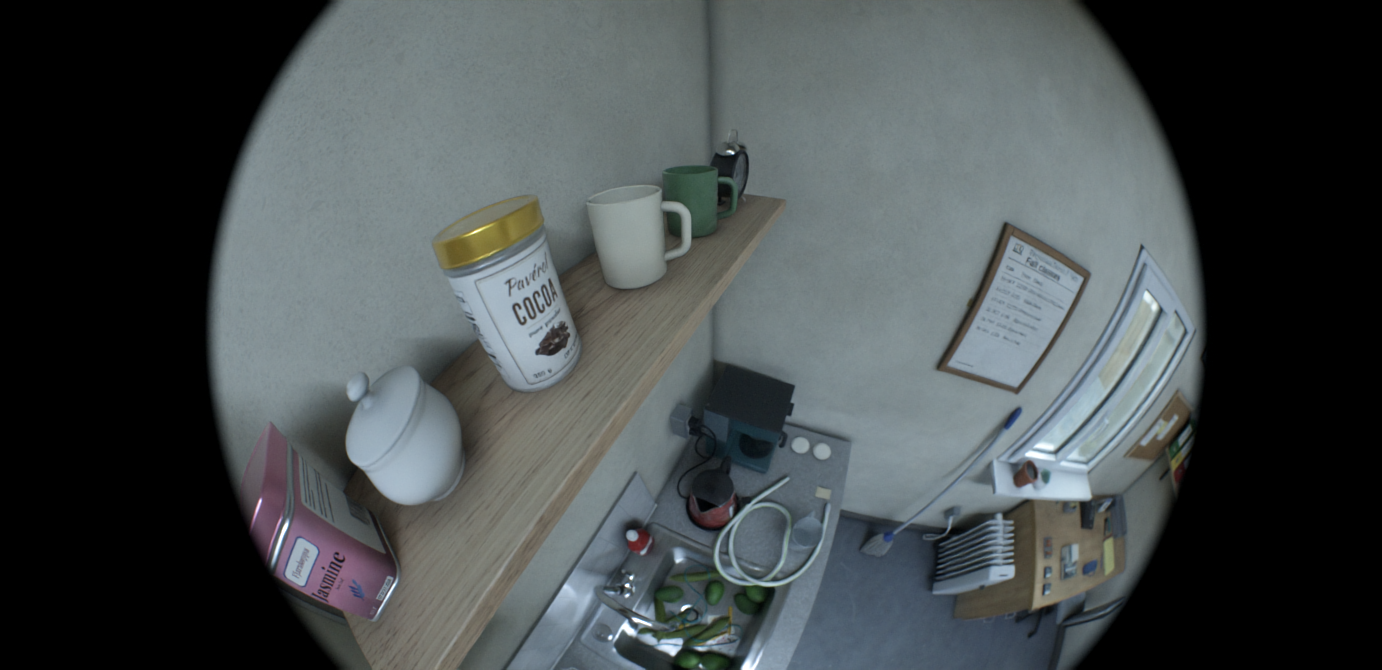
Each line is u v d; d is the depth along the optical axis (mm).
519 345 171
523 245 146
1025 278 416
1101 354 300
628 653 492
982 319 540
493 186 218
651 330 251
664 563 749
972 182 397
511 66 166
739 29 405
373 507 90
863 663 707
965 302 555
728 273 333
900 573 1125
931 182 451
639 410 643
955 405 732
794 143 543
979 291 513
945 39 229
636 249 273
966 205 433
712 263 345
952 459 866
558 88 231
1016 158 297
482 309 146
